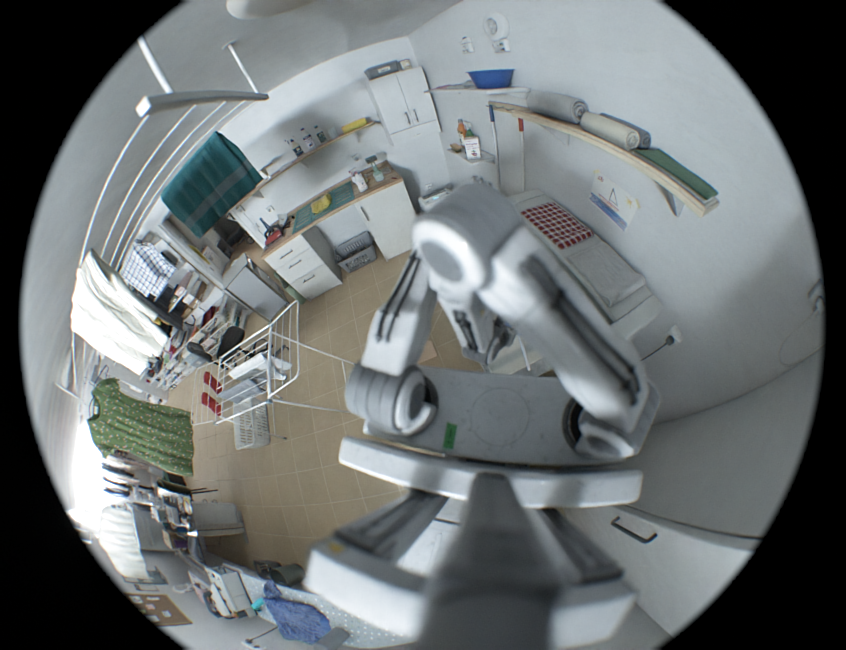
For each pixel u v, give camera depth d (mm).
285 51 457
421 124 1649
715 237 263
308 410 1944
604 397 179
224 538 1294
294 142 1482
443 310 2079
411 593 74
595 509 536
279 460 1747
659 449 497
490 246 176
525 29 333
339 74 1151
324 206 1930
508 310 220
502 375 418
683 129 178
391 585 79
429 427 407
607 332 188
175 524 801
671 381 630
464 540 71
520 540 67
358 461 330
